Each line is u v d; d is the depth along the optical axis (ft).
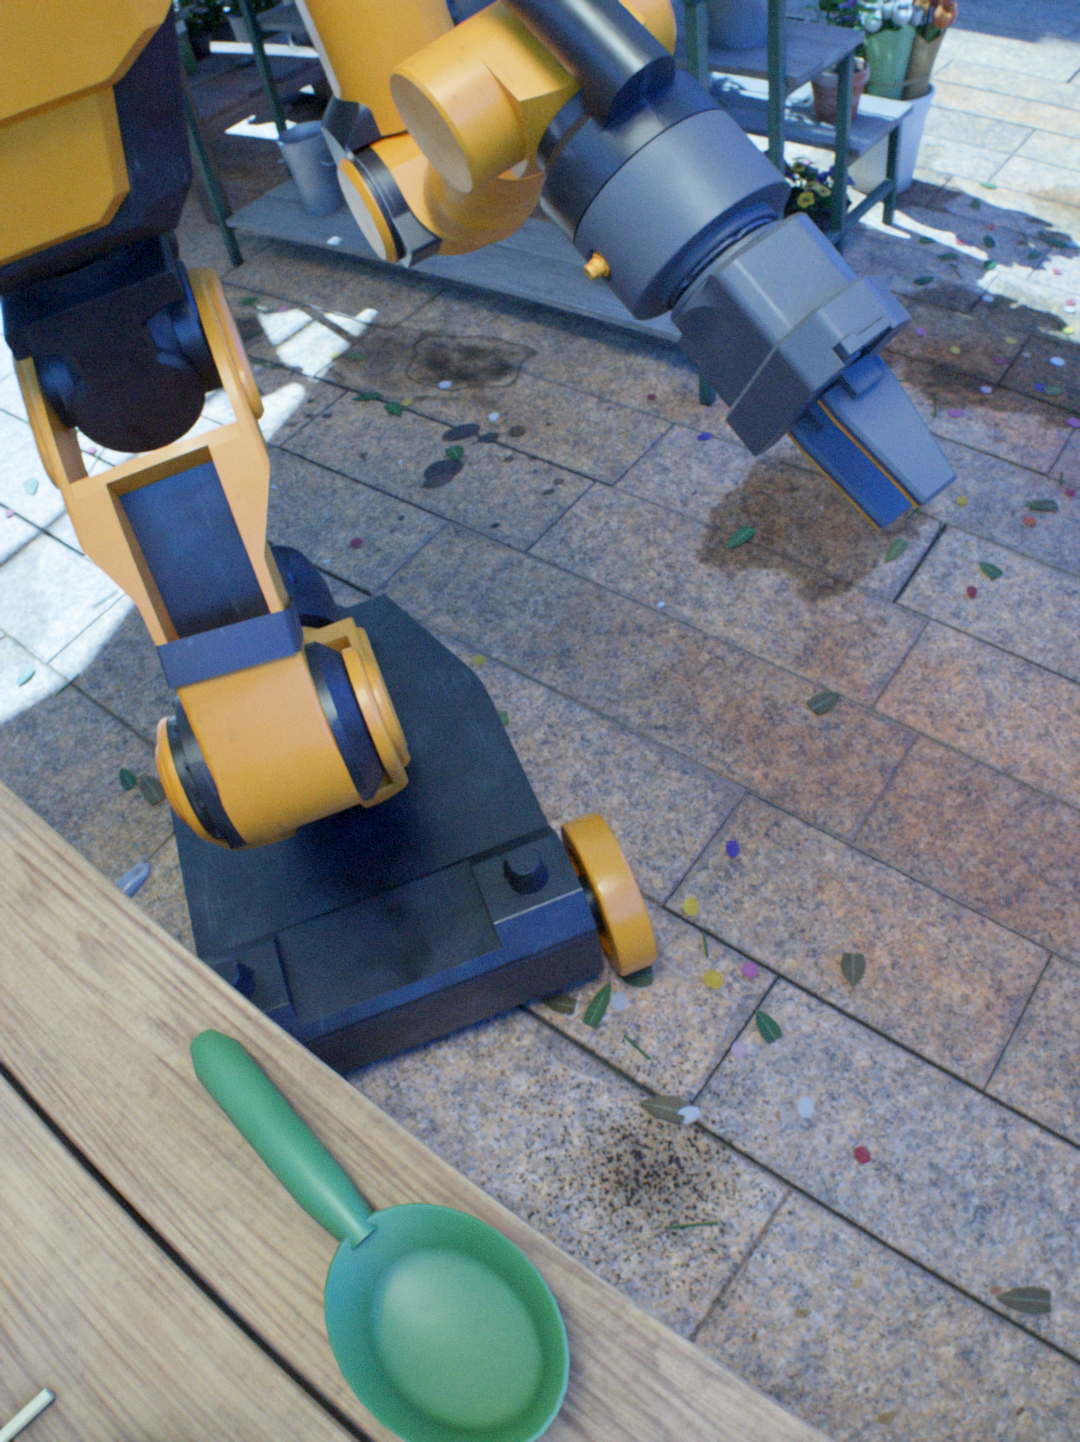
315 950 3.838
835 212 6.800
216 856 4.239
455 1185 1.355
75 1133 1.461
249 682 2.624
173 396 2.508
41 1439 1.197
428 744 4.435
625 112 1.255
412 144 2.047
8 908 1.722
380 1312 1.238
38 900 1.724
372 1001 3.692
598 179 1.294
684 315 1.377
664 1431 1.134
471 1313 1.235
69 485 2.416
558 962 3.881
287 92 9.094
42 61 1.585
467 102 1.298
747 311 1.270
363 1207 1.270
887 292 1.239
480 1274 1.254
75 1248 1.354
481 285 6.955
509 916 3.740
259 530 2.516
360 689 2.748
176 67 1.842
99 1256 1.345
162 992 1.588
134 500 2.563
